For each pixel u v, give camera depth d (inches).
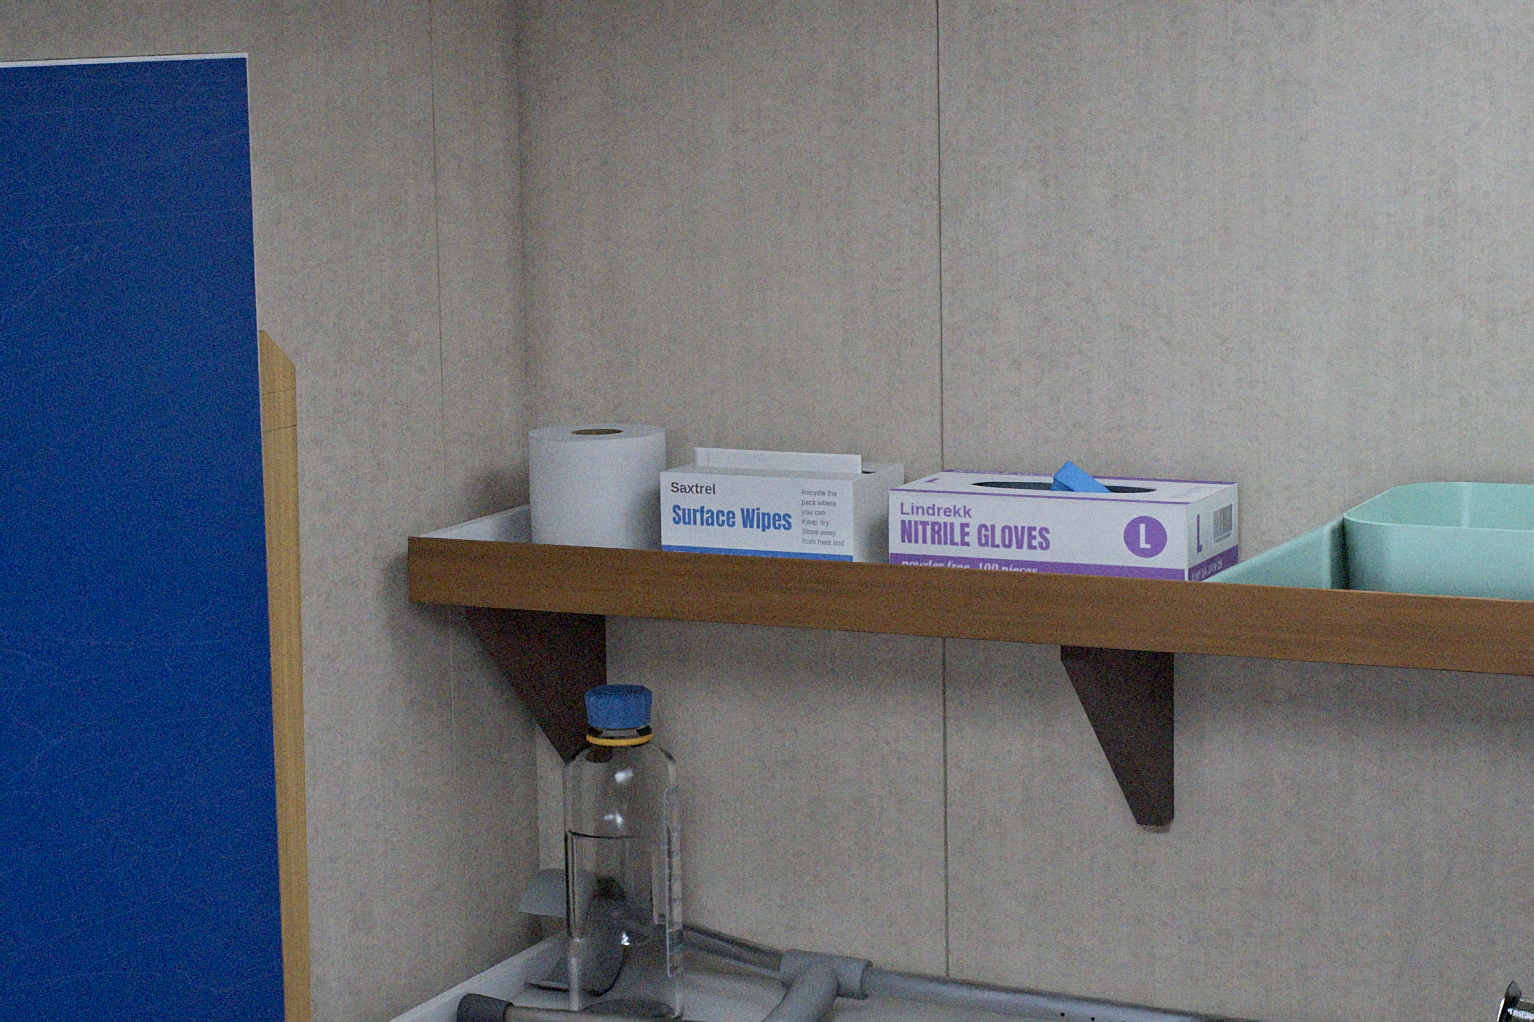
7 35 91.00
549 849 119.29
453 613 113.43
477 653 114.98
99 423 82.73
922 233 110.28
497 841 116.78
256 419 87.73
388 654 109.85
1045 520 103.61
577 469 109.80
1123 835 110.26
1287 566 97.53
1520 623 93.88
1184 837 109.40
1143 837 109.98
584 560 105.82
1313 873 107.76
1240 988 109.31
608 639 117.15
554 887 114.21
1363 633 95.78
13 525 80.42
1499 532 94.38
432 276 111.24
